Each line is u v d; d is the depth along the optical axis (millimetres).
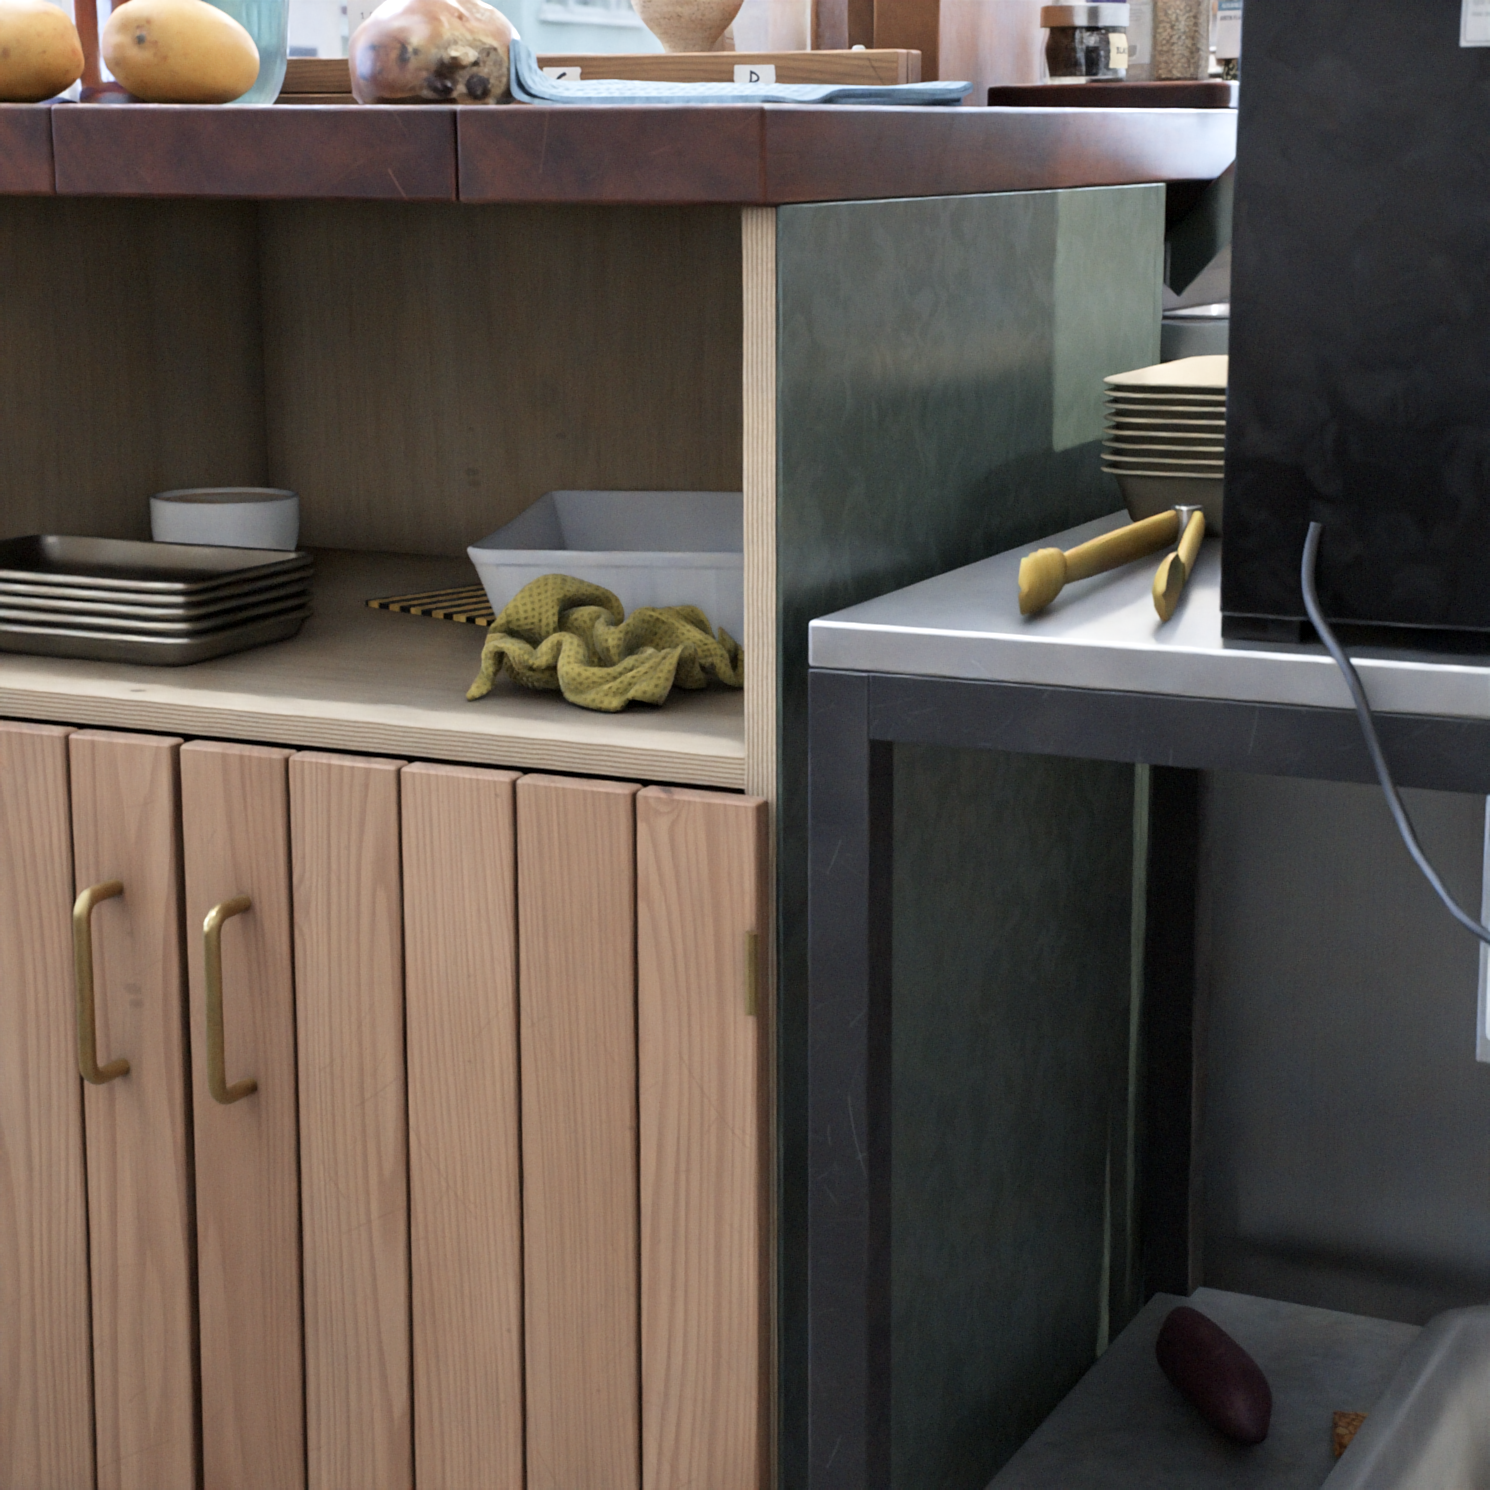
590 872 1606
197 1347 1791
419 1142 1687
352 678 1808
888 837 1554
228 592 1859
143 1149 1775
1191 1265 2139
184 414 2295
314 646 1922
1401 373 1397
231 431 2352
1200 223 2134
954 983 1825
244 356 2360
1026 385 1854
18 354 2116
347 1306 1729
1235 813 2164
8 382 2109
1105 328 1982
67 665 1855
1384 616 1420
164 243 2257
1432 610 1410
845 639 1515
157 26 1710
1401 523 1409
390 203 2308
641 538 2162
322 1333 1740
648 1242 1632
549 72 1947
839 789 1532
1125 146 1987
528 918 1629
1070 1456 1887
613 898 1603
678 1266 1626
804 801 1595
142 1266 1790
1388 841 2119
